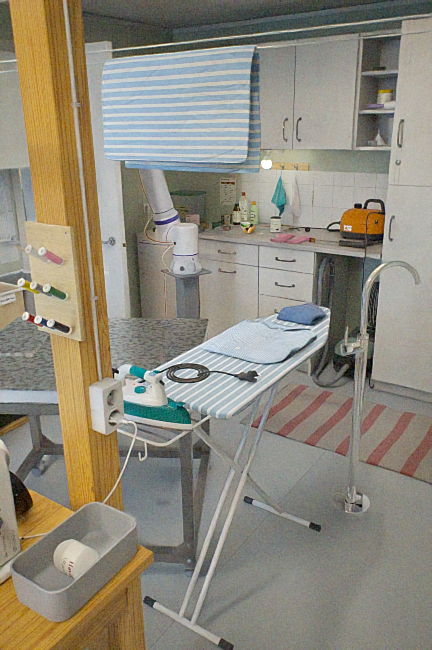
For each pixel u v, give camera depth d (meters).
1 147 2.936
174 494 2.665
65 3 1.057
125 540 1.206
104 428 1.305
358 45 3.310
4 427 3.222
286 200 4.212
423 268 3.204
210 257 4.018
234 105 1.395
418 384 3.416
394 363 3.464
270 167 4.200
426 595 2.085
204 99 1.441
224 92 1.403
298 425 3.236
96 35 3.761
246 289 3.922
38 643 1.054
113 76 1.588
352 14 3.603
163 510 2.557
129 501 2.622
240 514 2.523
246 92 1.369
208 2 3.405
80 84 1.127
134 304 4.544
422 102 2.967
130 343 2.329
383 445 3.025
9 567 1.194
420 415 3.319
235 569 2.216
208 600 2.076
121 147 1.631
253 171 1.474
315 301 3.705
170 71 1.480
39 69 1.080
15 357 2.209
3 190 3.343
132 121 1.592
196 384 1.755
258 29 3.973
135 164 1.687
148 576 2.189
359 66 3.349
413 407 3.430
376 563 2.236
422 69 2.924
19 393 1.955
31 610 1.125
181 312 3.585
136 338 2.382
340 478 2.764
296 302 3.728
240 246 3.850
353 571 2.198
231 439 3.116
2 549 1.182
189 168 1.587
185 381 1.761
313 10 3.717
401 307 3.339
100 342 1.302
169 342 2.333
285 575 2.183
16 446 3.086
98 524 1.323
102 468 1.386
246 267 3.871
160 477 2.794
